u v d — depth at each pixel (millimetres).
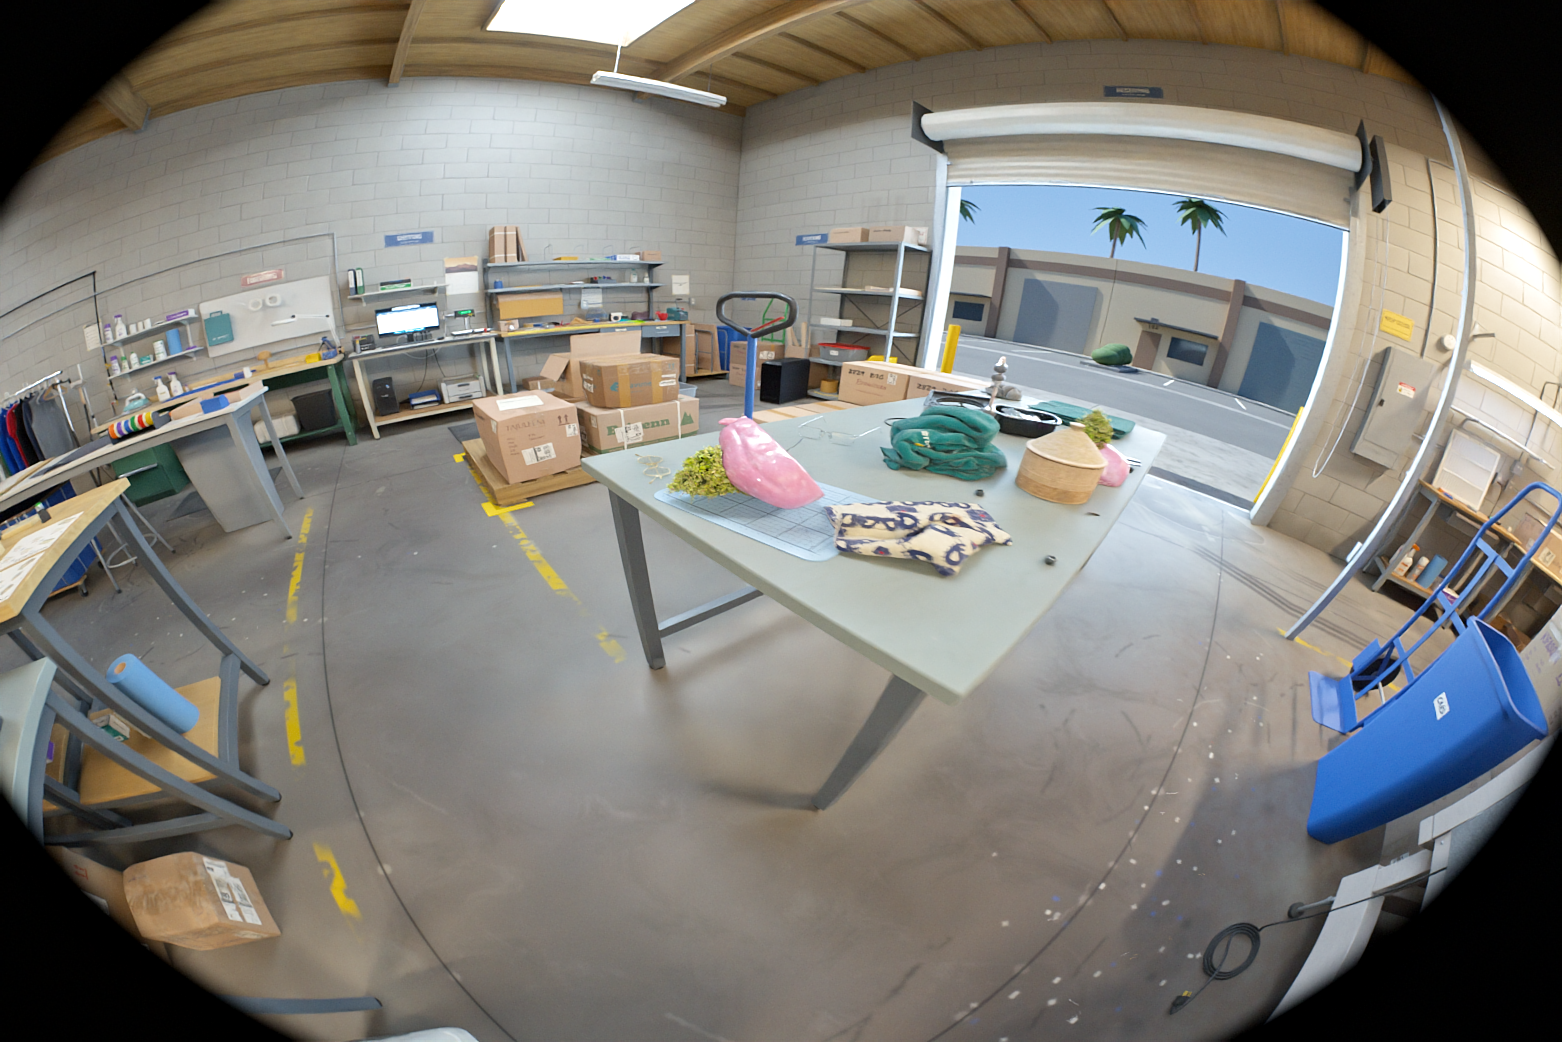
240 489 1577
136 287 1204
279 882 294
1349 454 1541
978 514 662
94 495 378
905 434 803
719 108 3475
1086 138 1797
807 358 4239
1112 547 1904
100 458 751
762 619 1439
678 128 3466
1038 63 1554
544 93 2442
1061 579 507
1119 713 992
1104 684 1111
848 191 3487
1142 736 895
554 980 306
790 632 1384
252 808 456
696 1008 283
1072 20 928
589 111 2835
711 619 1428
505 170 2859
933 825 736
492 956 330
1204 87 900
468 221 3000
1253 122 775
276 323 2140
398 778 720
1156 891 416
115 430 785
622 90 2798
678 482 652
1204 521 2200
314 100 1212
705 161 3926
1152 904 383
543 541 1812
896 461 830
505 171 2866
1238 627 1275
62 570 225
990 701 1096
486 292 3491
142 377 1640
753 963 407
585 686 1120
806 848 695
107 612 784
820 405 2636
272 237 1925
